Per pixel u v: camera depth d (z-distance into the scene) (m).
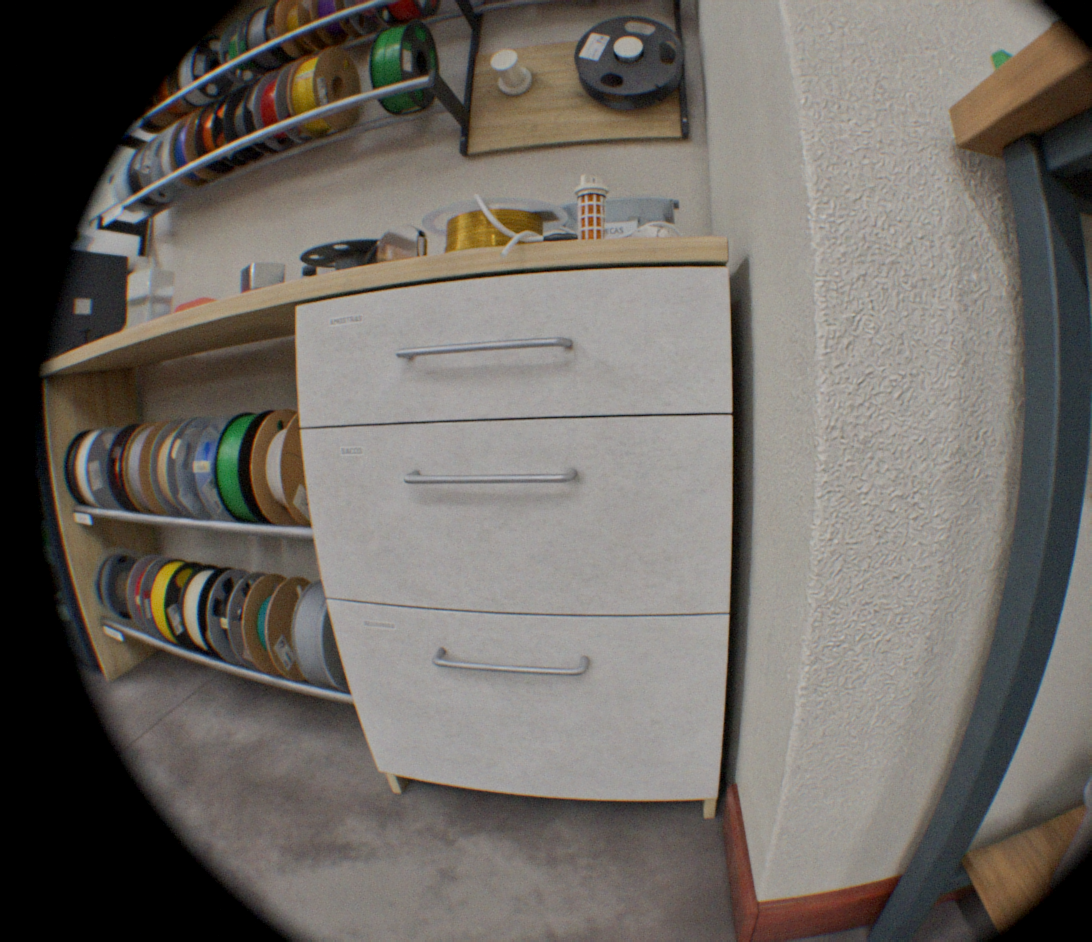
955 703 0.389
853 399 0.351
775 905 0.428
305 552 1.057
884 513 0.363
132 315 0.612
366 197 0.932
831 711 0.390
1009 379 0.344
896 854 0.424
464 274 0.574
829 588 0.373
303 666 0.722
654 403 0.590
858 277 0.338
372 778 0.750
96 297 0.822
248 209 0.935
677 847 0.645
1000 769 0.313
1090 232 0.319
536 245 0.567
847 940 0.419
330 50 0.697
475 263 0.571
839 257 0.336
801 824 0.413
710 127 0.821
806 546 0.384
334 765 0.762
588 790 0.679
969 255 0.331
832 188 0.329
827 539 0.367
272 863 0.477
